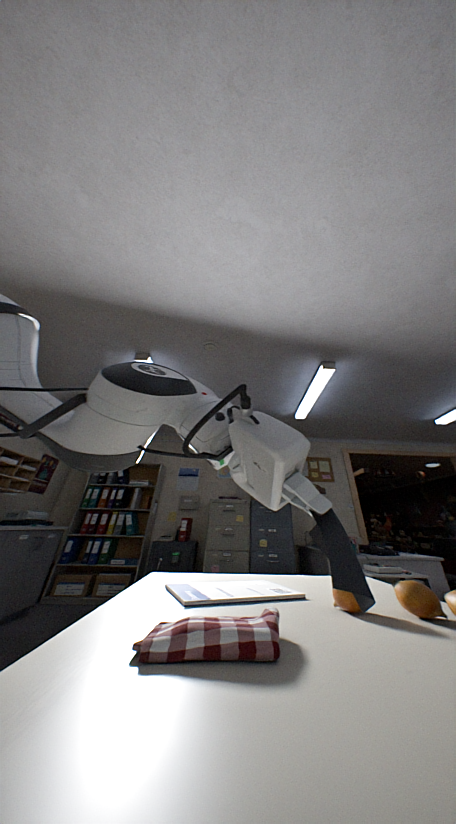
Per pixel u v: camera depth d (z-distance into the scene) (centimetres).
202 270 163.7
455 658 38.6
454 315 192.6
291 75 92.6
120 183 123.0
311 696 28.9
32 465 290.8
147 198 128.4
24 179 122.4
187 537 333.8
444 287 170.9
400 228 138.3
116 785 18.5
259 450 24.2
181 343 229.4
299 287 173.5
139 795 17.9
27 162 116.6
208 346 226.0
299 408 335.2
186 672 33.1
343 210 131.2
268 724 24.6
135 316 201.1
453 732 24.2
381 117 101.4
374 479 806.6
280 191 124.4
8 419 284.0
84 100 99.2
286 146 109.7
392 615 57.7
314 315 195.8
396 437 443.9
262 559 296.1
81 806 17.1
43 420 31.3
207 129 105.6
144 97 98.1
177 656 35.4
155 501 362.8
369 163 114.2
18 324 34.0
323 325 205.2
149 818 16.5
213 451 33.1
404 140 107.2
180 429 34.6
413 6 79.9
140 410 29.3
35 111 102.1
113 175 120.2
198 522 370.2
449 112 99.8
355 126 103.8
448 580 249.8
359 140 107.5
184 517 373.1
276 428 24.2
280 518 322.7
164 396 30.1
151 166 116.9
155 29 84.6
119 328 213.7
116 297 184.7
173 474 408.9
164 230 142.1
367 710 26.9
